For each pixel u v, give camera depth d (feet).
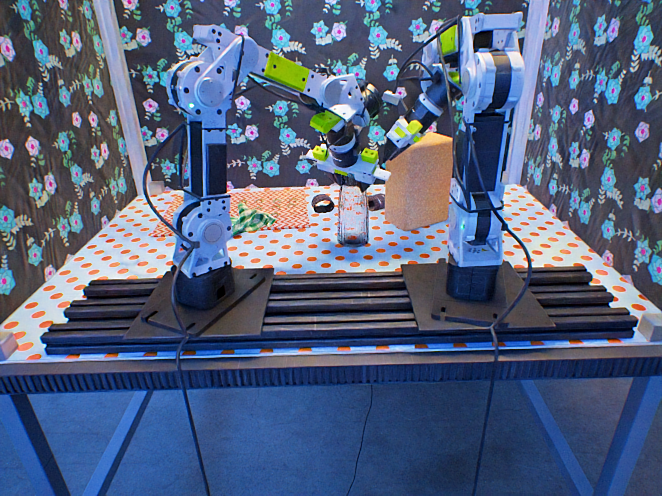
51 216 3.469
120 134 4.633
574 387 5.610
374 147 4.930
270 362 2.548
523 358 2.525
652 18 2.874
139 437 5.101
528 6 4.346
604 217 3.447
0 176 2.951
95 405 5.543
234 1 4.294
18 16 3.165
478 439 4.964
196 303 2.688
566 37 3.927
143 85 4.616
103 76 4.321
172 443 5.018
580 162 3.760
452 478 4.557
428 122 3.211
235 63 2.328
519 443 4.905
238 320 2.633
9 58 3.064
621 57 3.191
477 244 2.623
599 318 2.597
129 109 4.593
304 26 4.397
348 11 4.344
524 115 4.701
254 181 5.082
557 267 3.120
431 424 5.161
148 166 2.466
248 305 2.767
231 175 5.048
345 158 3.175
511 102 2.277
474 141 2.438
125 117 4.648
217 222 2.556
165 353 2.624
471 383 5.713
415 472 4.627
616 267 3.316
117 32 4.356
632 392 2.928
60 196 3.590
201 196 2.532
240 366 2.525
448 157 3.882
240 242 3.894
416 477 4.577
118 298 3.058
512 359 2.520
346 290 3.074
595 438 4.938
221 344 2.612
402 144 3.188
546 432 4.173
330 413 5.340
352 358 2.560
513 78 2.197
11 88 3.075
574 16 3.789
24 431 2.889
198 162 2.487
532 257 3.530
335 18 4.369
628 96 3.128
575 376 2.574
